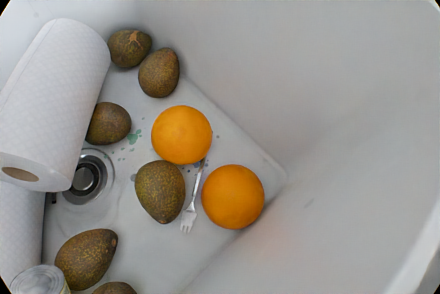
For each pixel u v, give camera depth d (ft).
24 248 0.832
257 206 1.009
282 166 1.236
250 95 1.031
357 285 0.204
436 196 0.203
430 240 0.179
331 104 0.706
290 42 0.673
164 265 1.065
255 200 0.998
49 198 1.169
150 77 1.215
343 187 0.475
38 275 0.765
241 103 1.139
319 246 0.345
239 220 0.988
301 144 0.971
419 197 0.229
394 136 0.449
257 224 0.948
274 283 0.361
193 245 1.103
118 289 0.840
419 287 1.880
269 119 1.038
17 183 0.861
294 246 0.429
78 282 0.843
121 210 1.159
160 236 1.116
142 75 1.230
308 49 0.640
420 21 0.373
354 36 0.510
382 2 0.411
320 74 0.665
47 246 1.074
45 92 0.784
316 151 0.905
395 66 0.476
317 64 0.650
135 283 1.030
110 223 1.132
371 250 0.231
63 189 0.926
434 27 0.355
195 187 1.182
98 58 1.064
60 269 0.840
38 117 0.736
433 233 0.181
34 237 0.908
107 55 1.158
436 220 0.185
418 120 0.397
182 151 1.044
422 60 0.416
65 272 0.832
